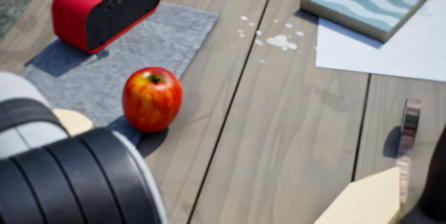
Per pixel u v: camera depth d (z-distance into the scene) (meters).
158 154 0.895
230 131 0.927
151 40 1.045
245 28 1.082
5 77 0.398
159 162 0.885
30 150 0.325
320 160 0.898
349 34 1.080
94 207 0.304
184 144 0.908
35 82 0.971
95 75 0.986
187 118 0.941
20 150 0.341
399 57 1.047
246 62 1.045
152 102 0.874
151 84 0.880
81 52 1.018
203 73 1.006
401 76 1.019
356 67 1.027
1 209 0.296
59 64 0.999
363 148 0.917
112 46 1.031
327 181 0.874
